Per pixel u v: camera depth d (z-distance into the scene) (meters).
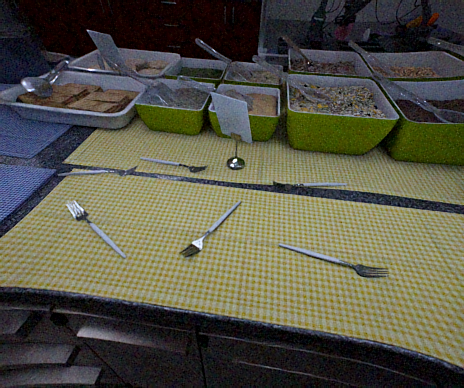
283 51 1.916
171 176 0.623
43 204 0.542
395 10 2.710
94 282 0.421
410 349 0.368
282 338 0.398
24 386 0.827
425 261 0.471
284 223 0.525
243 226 0.516
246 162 0.673
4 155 0.657
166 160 0.668
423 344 0.375
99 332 0.505
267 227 0.516
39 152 0.675
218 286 0.422
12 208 0.524
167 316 0.405
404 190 0.609
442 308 0.413
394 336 0.378
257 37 3.097
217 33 3.129
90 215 0.525
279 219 0.532
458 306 0.418
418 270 0.457
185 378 0.782
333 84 0.807
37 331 0.626
